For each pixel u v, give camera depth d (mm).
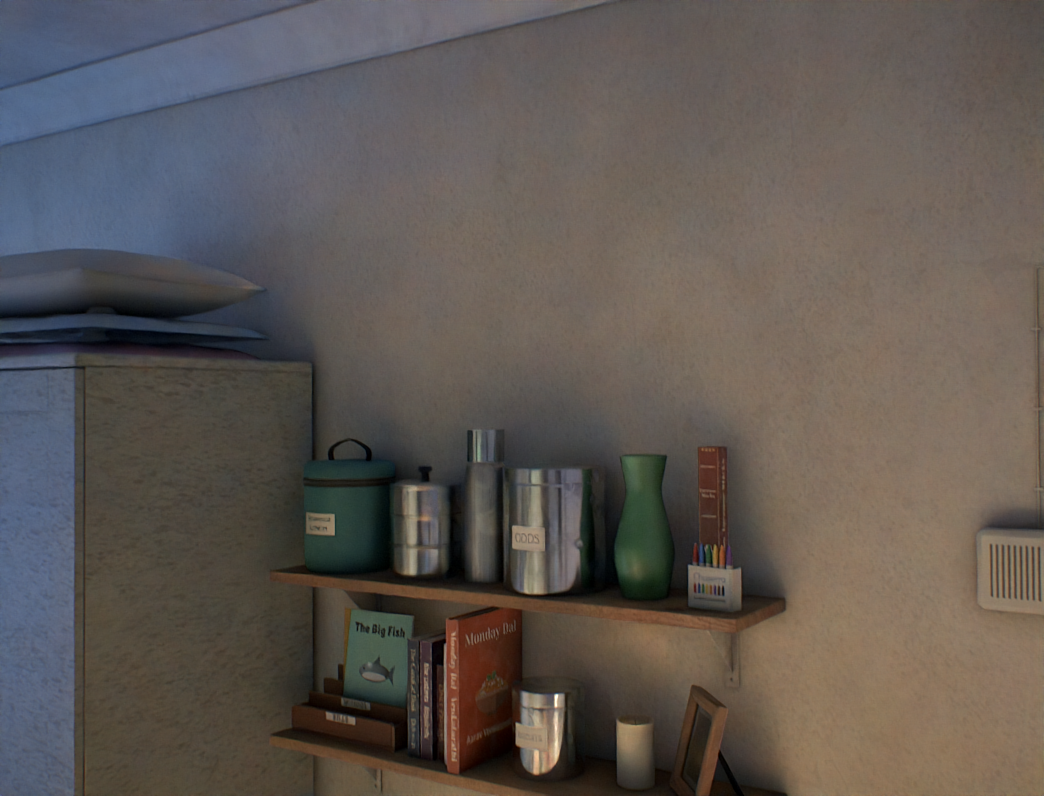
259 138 2331
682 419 1790
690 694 1714
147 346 1998
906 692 1591
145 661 1864
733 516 1739
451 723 1793
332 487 1964
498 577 1857
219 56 2355
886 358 1613
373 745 1922
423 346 2083
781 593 1695
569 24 1917
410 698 1878
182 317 2457
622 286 1853
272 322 2303
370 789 2139
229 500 2027
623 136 1856
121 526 1829
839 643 1645
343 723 1960
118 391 1829
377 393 2144
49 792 1782
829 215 1662
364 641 2051
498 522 1859
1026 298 1511
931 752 1571
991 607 1495
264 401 2104
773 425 1706
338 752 1919
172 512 1917
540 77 1948
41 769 1808
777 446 1702
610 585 1820
